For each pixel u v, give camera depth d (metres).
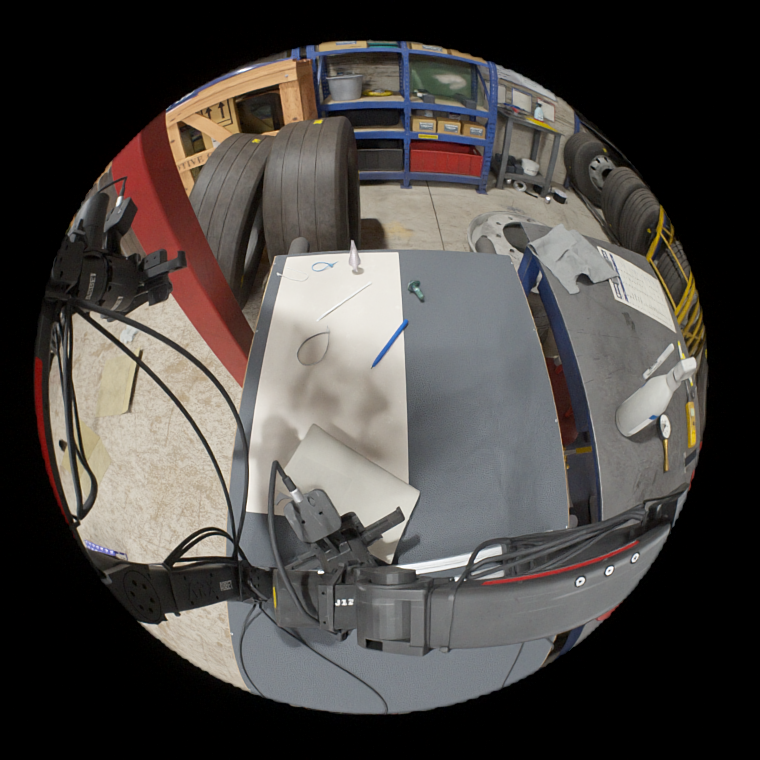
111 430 1.479
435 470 0.560
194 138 1.698
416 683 0.351
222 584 0.294
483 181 2.251
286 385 0.648
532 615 0.130
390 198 2.305
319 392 0.638
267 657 0.384
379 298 0.741
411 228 2.104
